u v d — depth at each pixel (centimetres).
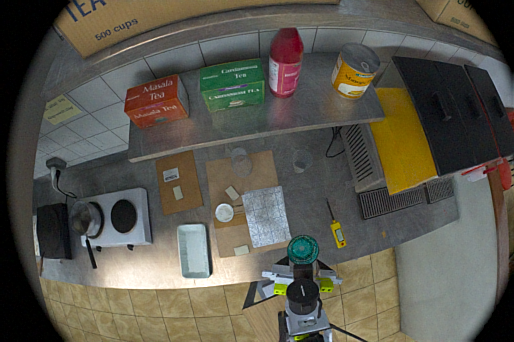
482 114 51.0
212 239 98.2
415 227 99.6
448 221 100.0
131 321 162.3
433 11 23.7
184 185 103.2
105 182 103.4
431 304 121.8
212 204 101.4
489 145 48.3
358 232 99.4
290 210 101.7
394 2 25.7
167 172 104.6
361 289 174.8
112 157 100.3
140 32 22.3
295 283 43.0
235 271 95.0
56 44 29.4
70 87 23.7
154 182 103.8
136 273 93.0
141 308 166.8
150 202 101.5
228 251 96.6
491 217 73.4
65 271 89.7
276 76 49.9
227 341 162.7
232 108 57.3
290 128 56.6
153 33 22.8
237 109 57.7
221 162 105.9
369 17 24.2
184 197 101.9
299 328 38.1
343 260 96.4
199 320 167.1
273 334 87.0
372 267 179.5
